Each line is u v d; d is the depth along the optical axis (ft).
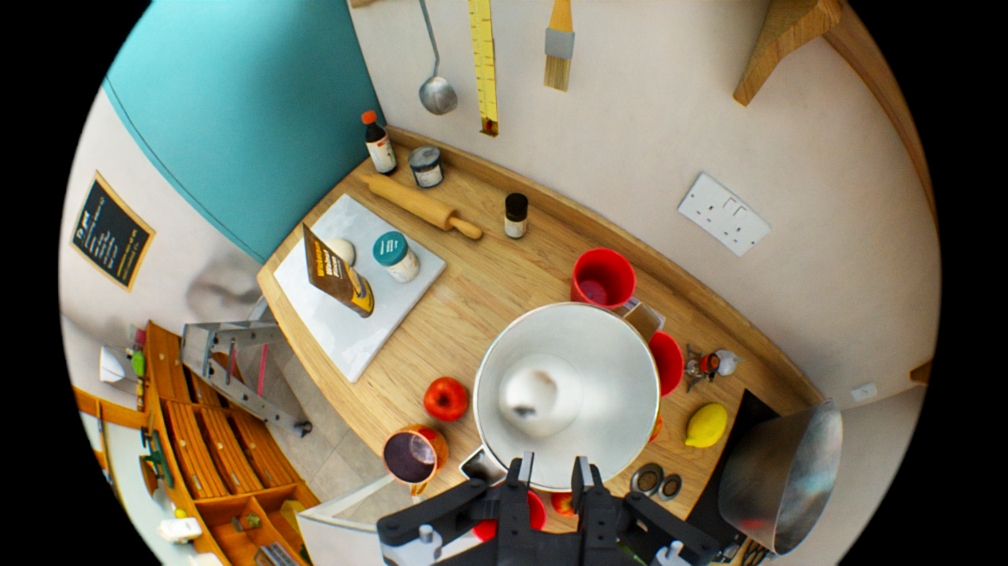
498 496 0.307
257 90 0.927
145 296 1.413
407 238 1.717
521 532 0.199
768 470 0.553
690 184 0.988
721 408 1.006
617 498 0.285
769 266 0.886
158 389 1.124
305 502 2.652
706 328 1.412
